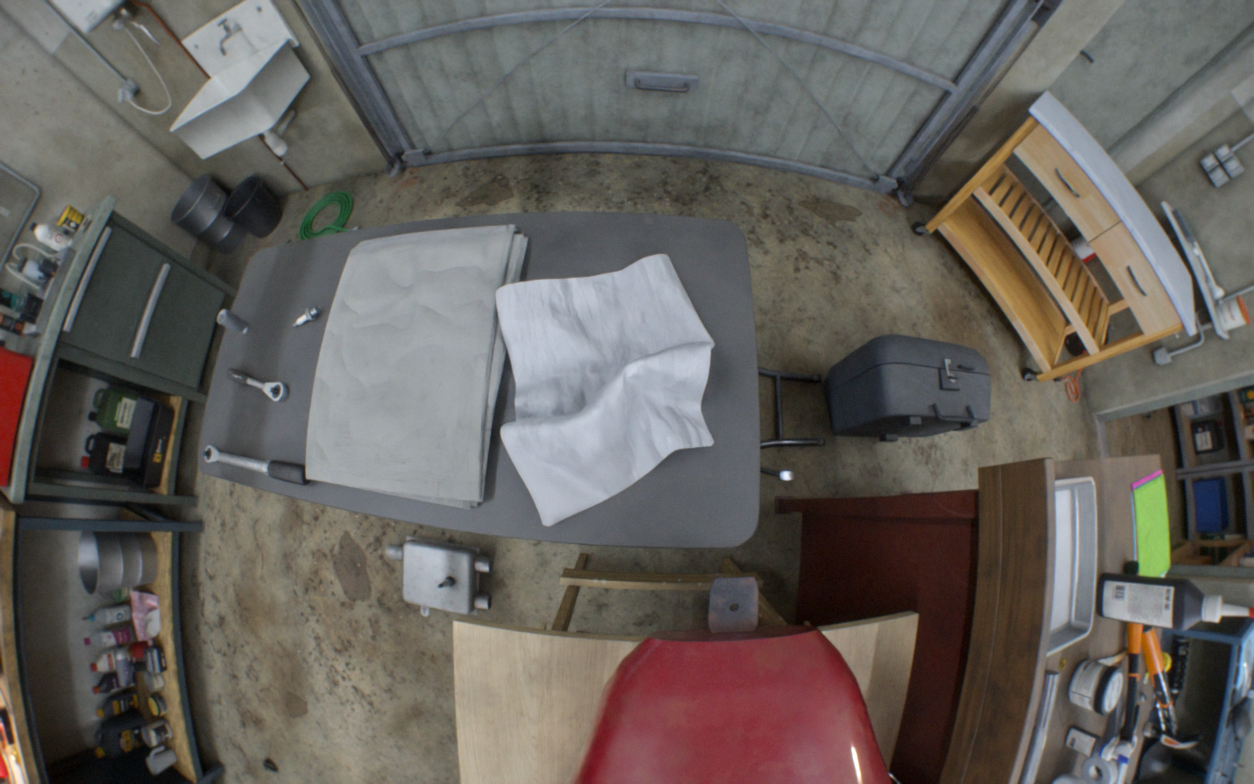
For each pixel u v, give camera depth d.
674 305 0.499
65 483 0.681
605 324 0.511
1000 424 1.215
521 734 0.369
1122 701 0.205
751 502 0.466
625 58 1.048
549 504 0.445
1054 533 0.243
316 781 0.881
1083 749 0.185
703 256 0.547
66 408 0.705
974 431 1.212
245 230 1.494
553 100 1.251
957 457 1.190
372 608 1.095
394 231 0.571
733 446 0.483
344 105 1.113
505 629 0.405
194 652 0.984
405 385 0.483
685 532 0.459
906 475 1.182
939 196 1.396
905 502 0.561
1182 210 0.534
